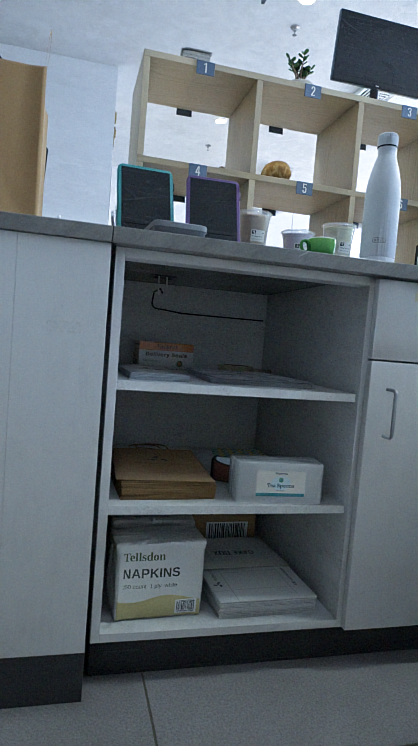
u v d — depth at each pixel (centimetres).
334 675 114.9
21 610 96.1
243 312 168.5
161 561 109.3
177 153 624.5
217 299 166.0
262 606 114.6
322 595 122.8
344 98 155.2
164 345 147.3
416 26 347.0
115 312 98.6
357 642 123.9
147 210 124.8
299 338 144.1
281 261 101.6
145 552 108.2
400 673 117.4
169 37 383.4
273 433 158.1
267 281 133.1
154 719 97.3
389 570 116.1
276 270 105.7
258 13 347.1
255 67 415.7
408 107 159.9
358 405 112.9
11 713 95.8
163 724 96.2
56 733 92.0
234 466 114.2
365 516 113.4
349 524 114.9
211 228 127.8
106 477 100.8
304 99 157.9
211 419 168.9
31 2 354.3
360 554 113.9
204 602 119.1
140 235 94.6
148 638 105.6
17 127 92.3
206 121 526.3
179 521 122.6
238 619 112.9
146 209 124.8
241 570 128.9
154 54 140.5
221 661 115.6
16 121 92.1
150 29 375.2
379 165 116.5
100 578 102.2
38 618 97.0
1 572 94.6
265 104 163.2
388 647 126.2
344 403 118.5
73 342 94.3
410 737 97.8
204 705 102.1
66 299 93.4
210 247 97.9
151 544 108.3
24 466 94.1
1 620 95.3
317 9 338.0
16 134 92.3
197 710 100.6
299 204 172.2
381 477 113.6
